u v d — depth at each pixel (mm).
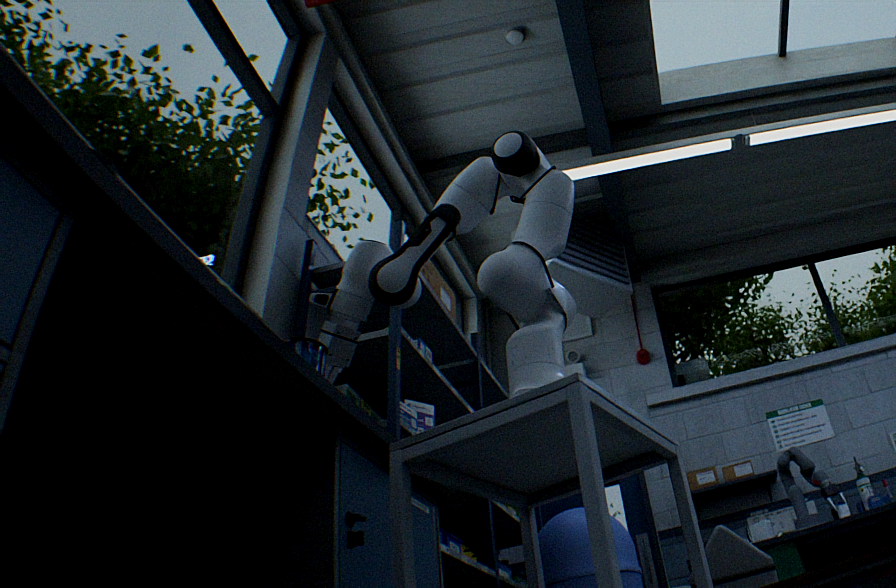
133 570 1017
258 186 2190
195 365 957
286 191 2230
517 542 3253
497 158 1405
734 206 5161
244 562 1055
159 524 1075
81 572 955
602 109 3746
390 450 1011
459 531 2892
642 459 1297
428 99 3549
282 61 2598
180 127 4717
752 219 5321
